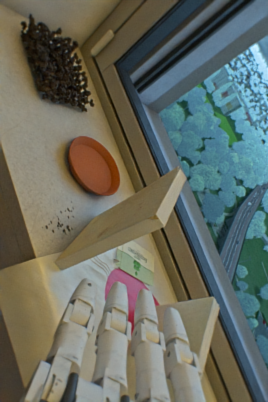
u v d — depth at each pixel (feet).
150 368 0.354
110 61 2.245
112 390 0.290
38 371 0.259
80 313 0.383
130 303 1.635
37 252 1.275
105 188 1.878
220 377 1.947
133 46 2.125
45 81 1.663
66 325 0.349
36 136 1.572
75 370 0.300
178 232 2.015
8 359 1.673
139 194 1.409
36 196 1.401
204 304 1.420
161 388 0.329
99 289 1.485
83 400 0.248
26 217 1.303
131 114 2.169
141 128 2.154
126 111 2.195
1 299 1.234
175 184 1.186
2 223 1.421
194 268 1.964
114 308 0.442
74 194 1.632
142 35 2.065
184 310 1.471
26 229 1.286
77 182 1.697
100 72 2.387
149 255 1.980
